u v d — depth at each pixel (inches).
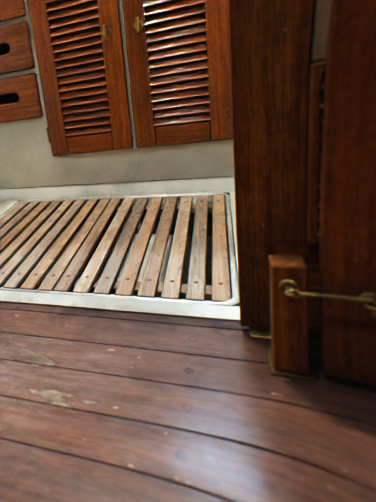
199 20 44.69
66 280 35.28
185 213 44.96
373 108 16.92
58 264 38.42
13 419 22.20
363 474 17.70
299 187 21.71
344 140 17.58
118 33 48.14
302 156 21.19
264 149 21.74
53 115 54.52
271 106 20.98
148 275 33.78
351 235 18.66
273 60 20.31
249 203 22.91
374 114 16.97
